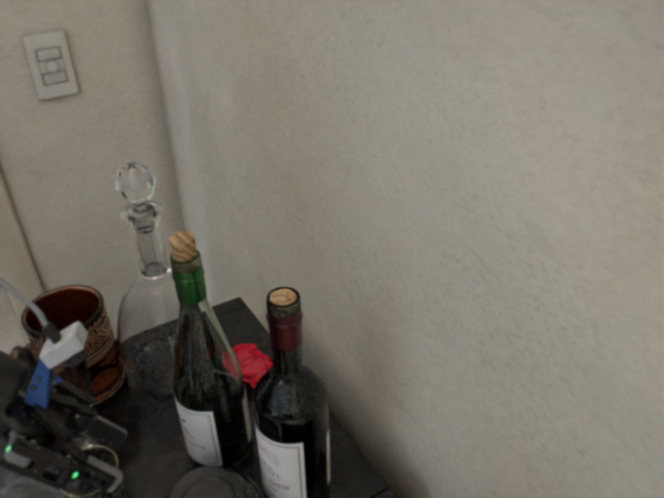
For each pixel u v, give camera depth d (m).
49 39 1.042
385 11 0.489
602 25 0.324
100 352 0.749
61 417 0.538
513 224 0.436
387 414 0.729
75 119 1.143
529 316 0.451
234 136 0.902
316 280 0.795
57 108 1.115
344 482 0.681
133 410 0.777
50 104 1.104
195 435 0.653
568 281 0.405
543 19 0.357
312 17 0.594
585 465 0.445
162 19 1.046
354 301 0.712
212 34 0.853
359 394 0.786
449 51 0.438
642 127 0.322
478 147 0.443
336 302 0.759
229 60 0.826
